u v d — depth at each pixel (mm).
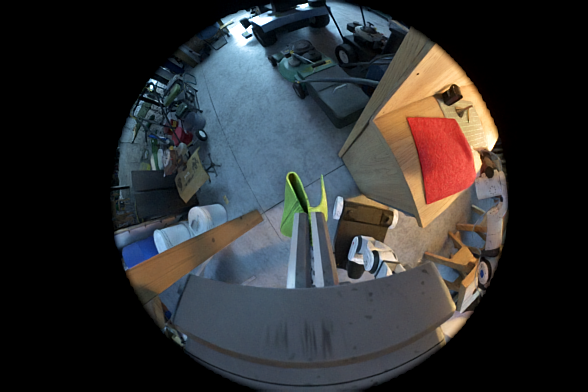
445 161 383
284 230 149
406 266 1317
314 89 978
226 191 1435
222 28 898
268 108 1294
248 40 1162
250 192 1409
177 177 1111
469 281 503
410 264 1344
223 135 1369
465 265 687
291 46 844
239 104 1312
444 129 365
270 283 1521
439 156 384
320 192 1347
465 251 804
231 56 1222
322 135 1285
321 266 54
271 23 681
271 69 1228
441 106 351
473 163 357
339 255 1225
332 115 1009
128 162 1743
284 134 1314
